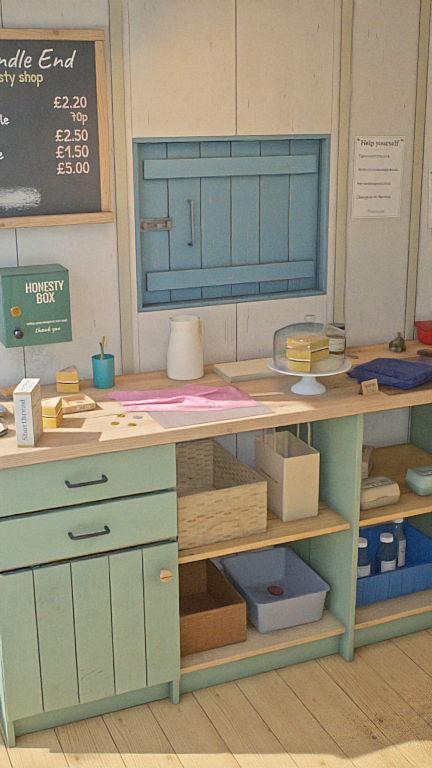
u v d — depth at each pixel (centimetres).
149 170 288.6
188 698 280.2
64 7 262.6
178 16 276.2
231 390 279.0
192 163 293.5
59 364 290.3
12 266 276.4
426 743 259.1
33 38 259.8
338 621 299.8
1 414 256.4
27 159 268.7
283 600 289.8
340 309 325.1
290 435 302.6
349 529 286.4
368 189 317.5
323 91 301.4
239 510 273.8
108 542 251.3
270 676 290.7
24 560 242.8
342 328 317.0
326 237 316.3
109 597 256.0
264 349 318.1
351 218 317.8
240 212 306.2
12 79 261.1
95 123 273.7
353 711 273.4
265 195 308.1
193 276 303.9
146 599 260.9
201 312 305.0
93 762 252.7
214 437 319.4
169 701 278.8
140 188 290.5
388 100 311.7
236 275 310.0
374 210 320.6
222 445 321.5
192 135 287.8
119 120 276.7
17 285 265.6
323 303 322.6
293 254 318.1
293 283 321.1
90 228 282.7
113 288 290.7
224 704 277.2
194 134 287.9
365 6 299.3
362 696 280.3
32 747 258.8
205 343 308.6
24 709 254.7
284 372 270.5
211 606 308.5
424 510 296.1
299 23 291.9
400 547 328.5
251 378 292.3
